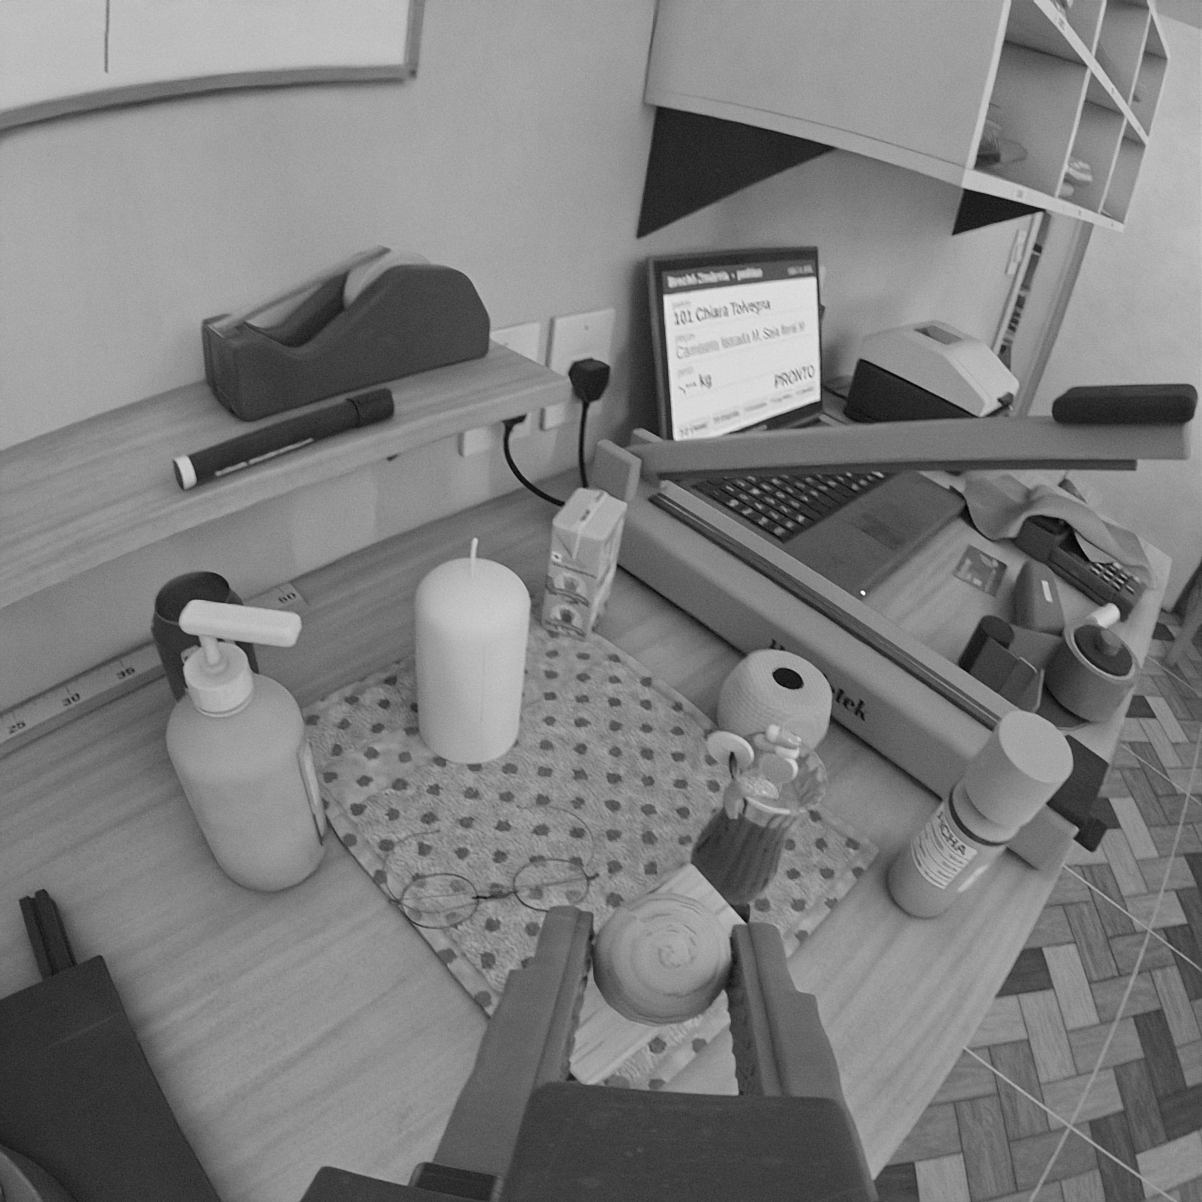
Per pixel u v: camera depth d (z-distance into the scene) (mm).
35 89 275
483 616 431
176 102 350
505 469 762
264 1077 322
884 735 539
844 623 574
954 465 460
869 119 470
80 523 336
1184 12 1567
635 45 559
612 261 702
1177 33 1519
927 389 940
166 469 382
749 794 336
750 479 814
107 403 432
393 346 476
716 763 529
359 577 643
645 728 547
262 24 346
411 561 669
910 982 408
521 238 611
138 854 407
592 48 534
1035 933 1367
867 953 424
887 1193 947
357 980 377
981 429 429
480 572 451
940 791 517
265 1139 295
